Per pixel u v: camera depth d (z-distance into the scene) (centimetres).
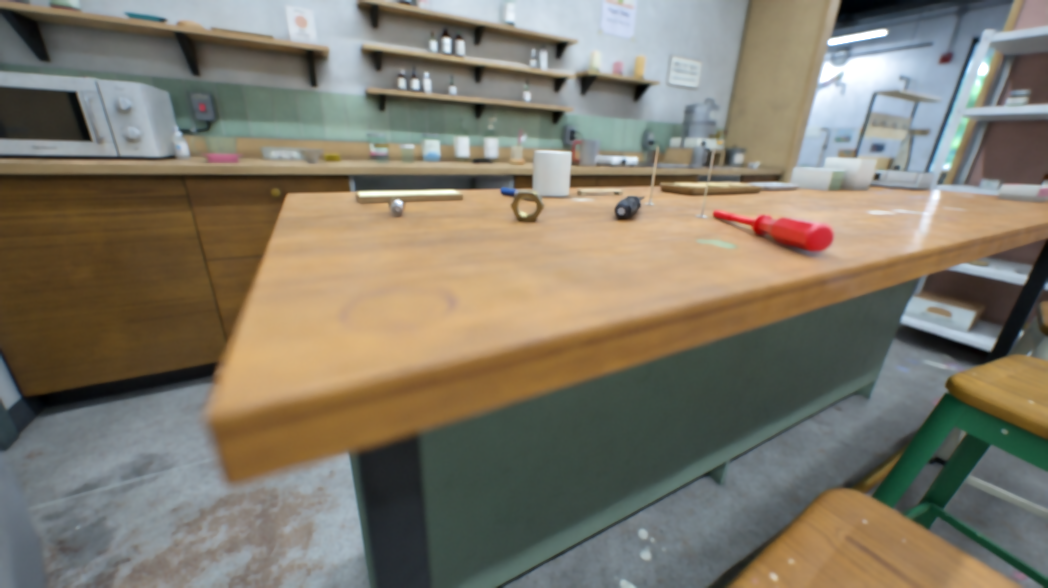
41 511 108.2
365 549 64.5
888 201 100.7
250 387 16.4
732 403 111.9
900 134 489.0
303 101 197.0
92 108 135.0
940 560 37.3
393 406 18.5
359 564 98.1
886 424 158.0
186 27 155.5
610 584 95.9
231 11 174.5
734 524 112.7
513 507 79.4
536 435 76.0
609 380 81.6
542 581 95.9
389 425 18.7
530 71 237.7
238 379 16.9
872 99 432.5
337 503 114.1
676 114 319.9
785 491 124.5
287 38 186.7
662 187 101.4
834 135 745.7
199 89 177.1
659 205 76.0
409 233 44.7
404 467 25.9
